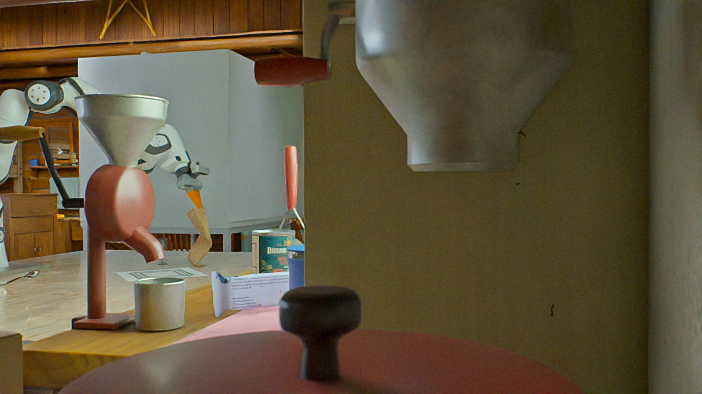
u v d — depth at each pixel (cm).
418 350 20.0
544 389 16.2
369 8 36.7
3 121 218.1
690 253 40.4
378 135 56.4
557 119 53.1
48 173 721.3
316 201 57.8
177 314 78.5
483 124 36.4
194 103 368.5
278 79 38.5
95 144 384.6
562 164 53.0
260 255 98.0
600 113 52.3
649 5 51.1
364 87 56.6
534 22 33.9
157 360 19.1
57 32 557.0
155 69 374.2
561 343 53.3
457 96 35.3
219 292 85.8
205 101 366.8
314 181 57.8
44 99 216.4
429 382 16.6
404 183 56.0
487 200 54.4
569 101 52.8
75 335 75.6
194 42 527.8
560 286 53.2
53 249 488.8
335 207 57.4
